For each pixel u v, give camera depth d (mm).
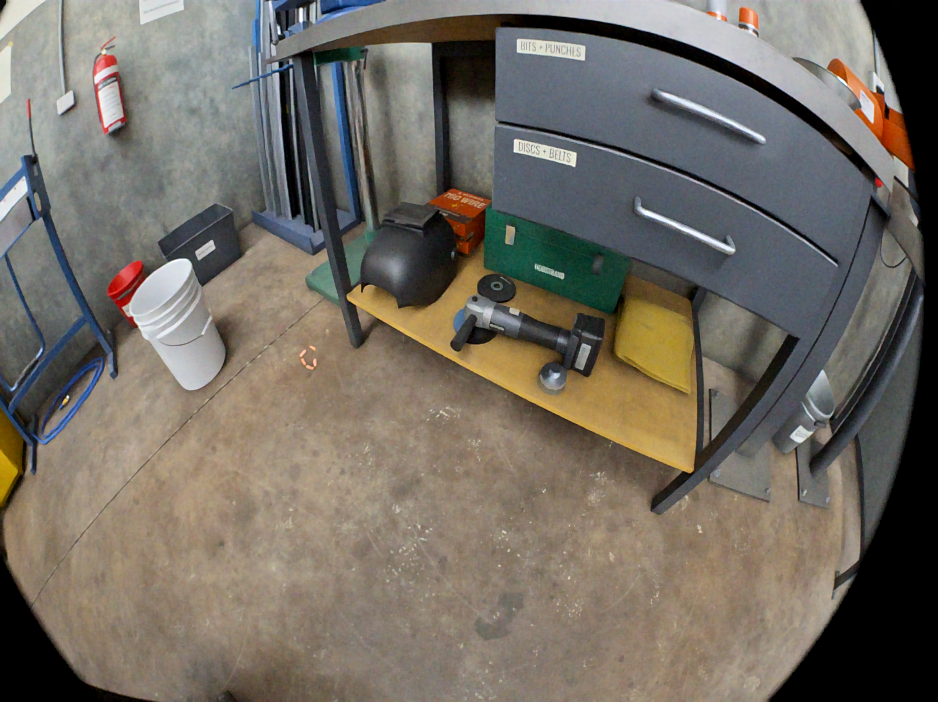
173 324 779
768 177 190
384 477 741
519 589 504
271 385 964
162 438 747
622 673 273
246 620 403
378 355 1063
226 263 1539
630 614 386
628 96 275
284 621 428
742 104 182
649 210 321
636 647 313
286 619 433
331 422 867
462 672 366
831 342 265
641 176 310
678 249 314
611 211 356
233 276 1480
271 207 1964
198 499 622
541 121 359
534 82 338
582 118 324
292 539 595
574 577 500
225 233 1475
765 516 380
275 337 1137
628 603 409
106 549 356
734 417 362
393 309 902
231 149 1667
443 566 564
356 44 680
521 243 902
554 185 391
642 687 218
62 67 431
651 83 250
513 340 790
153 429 764
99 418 725
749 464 528
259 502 657
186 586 413
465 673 364
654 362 649
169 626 294
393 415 886
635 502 601
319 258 1550
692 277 314
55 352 638
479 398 916
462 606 488
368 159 1263
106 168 946
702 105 220
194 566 467
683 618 312
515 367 725
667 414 564
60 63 405
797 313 202
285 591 488
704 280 302
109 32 634
